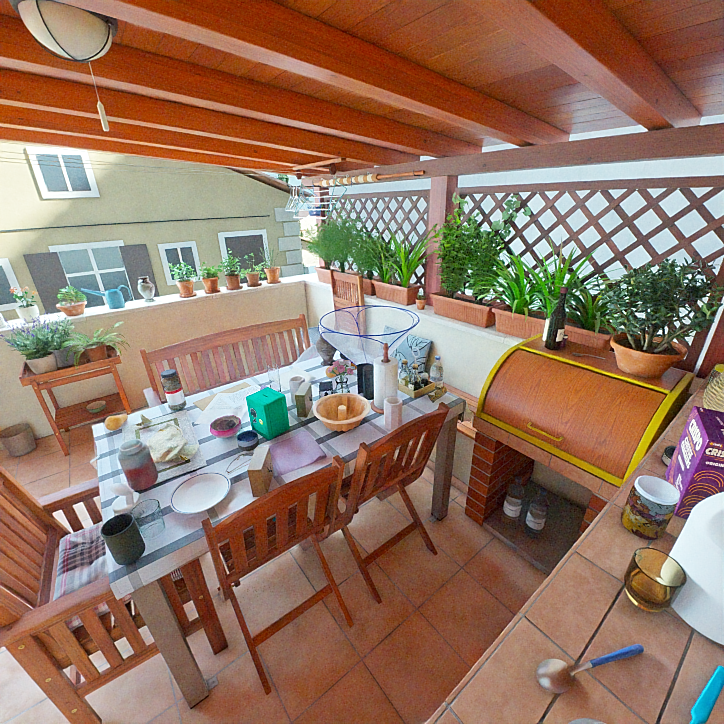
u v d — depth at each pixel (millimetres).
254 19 947
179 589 1257
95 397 3003
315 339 3093
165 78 1337
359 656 1414
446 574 1727
